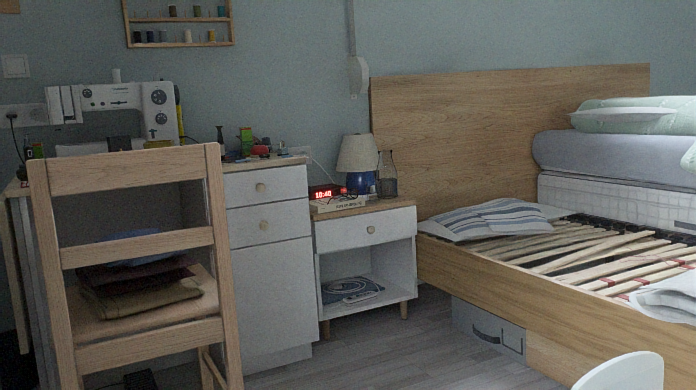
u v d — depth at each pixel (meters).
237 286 1.919
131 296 1.422
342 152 2.448
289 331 2.024
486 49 2.871
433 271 2.304
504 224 2.430
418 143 2.715
